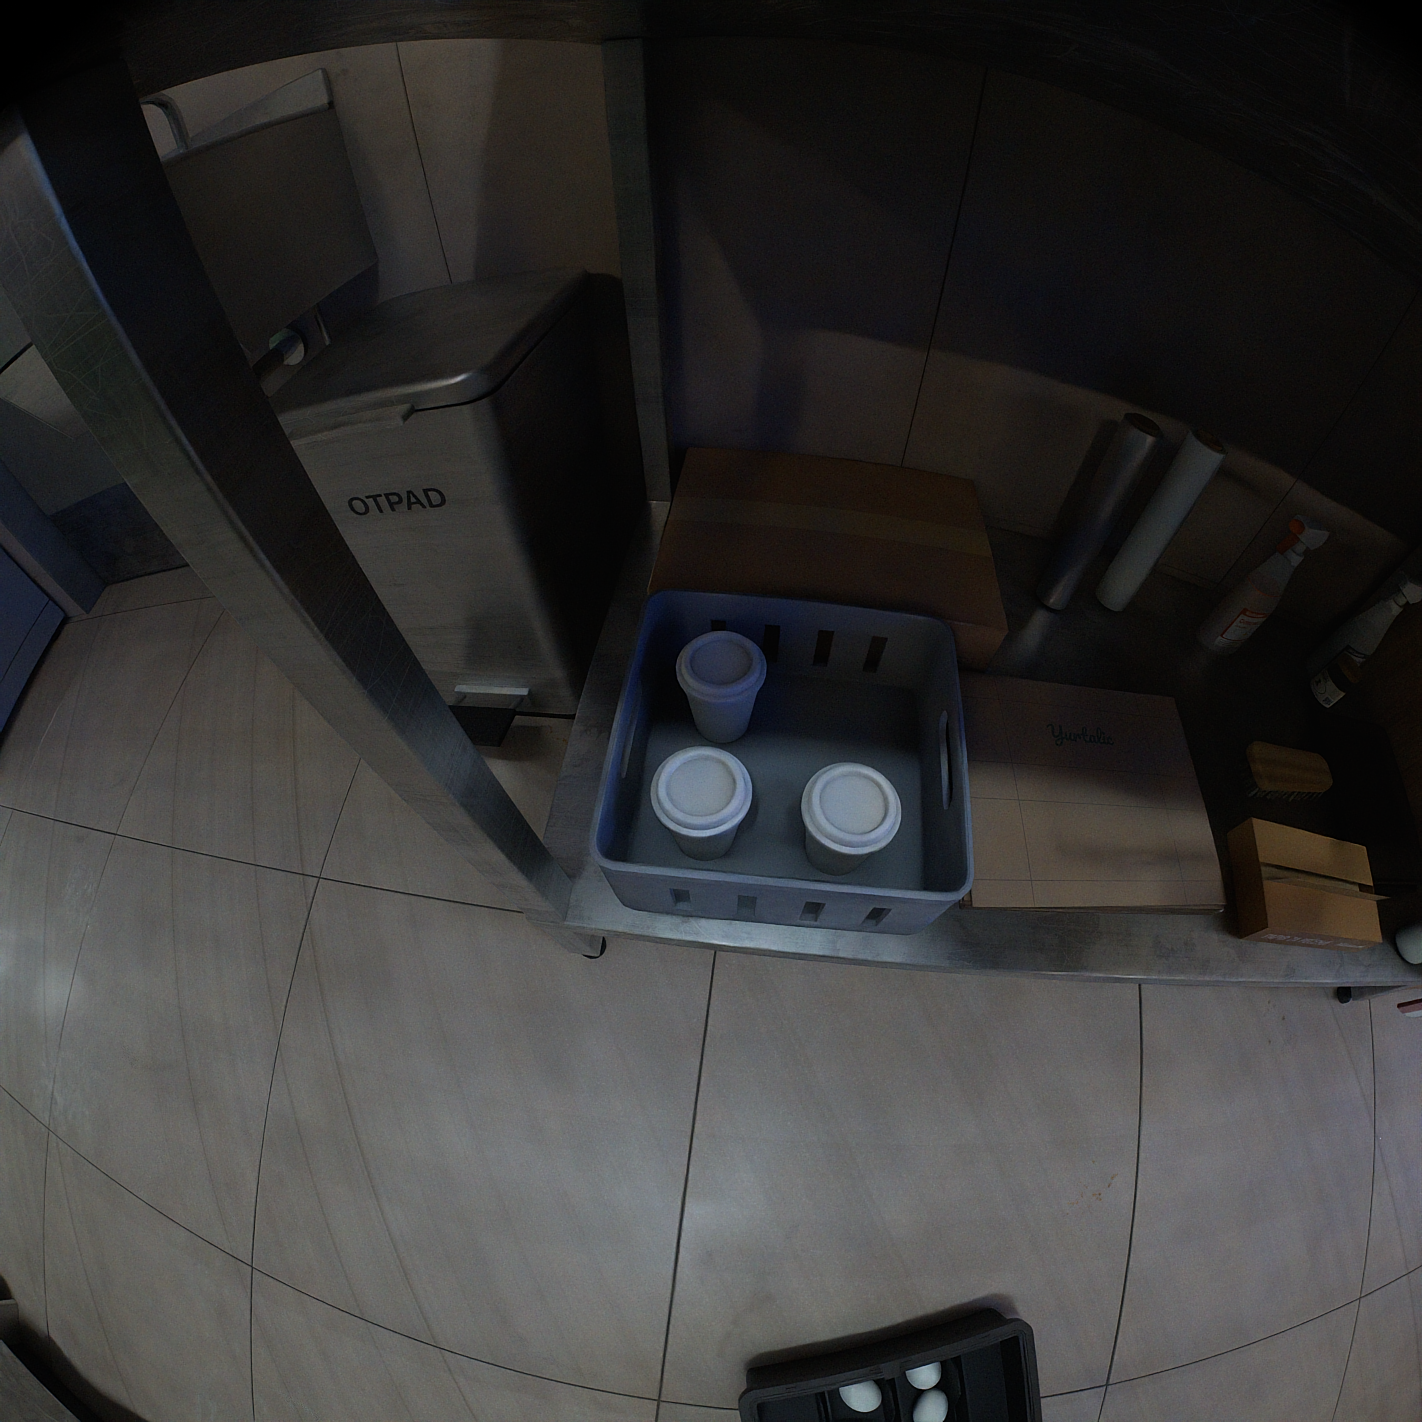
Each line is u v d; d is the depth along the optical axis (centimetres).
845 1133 67.3
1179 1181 62.7
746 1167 65.7
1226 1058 69.1
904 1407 52.3
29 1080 60.2
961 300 50.4
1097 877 55.6
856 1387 51.4
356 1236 59.5
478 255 48.0
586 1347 56.2
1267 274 32.6
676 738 63.2
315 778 84.6
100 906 74.6
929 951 55.7
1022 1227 62.1
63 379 6.7
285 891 77.3
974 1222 62.7
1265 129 8.8
